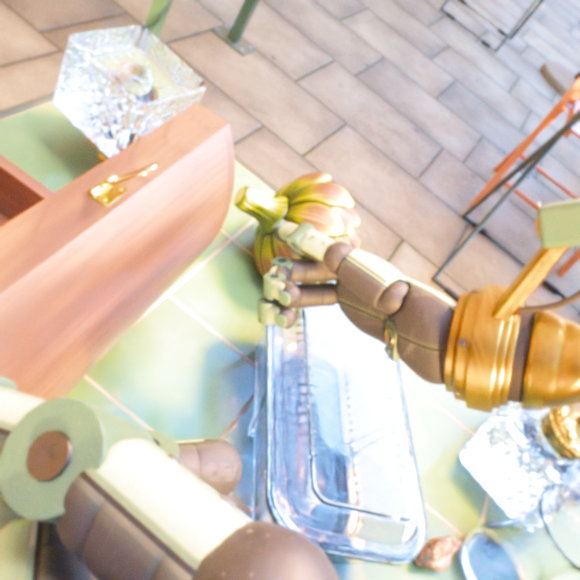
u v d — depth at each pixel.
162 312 0.453
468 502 0.482
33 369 0.228
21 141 0.492
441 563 0.421
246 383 0.450
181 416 0.407
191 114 0.328
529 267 0.275
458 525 0.463
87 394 0.385
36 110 0.522
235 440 0.416
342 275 0.341
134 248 0.272
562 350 0.285
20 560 0.079
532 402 0.297
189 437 0.401
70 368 0.257
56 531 0.084
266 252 0.495
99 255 0.250
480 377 0.295
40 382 0.236
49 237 0.232
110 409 0.386
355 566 0.401
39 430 0.075
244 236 0.551
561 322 0.292
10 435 0.076
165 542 0.065
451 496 0.478
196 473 0.112
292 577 0.061
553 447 0.472
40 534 0.083
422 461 0.486
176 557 0.064
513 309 0.288
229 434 0.416
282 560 0.062
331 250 0.344
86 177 0.262
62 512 0.070
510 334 0.297
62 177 0.489
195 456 0.114
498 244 2.350
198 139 0.315
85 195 0.254
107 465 0.071
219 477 0.115
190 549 0.064
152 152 0.292
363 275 0.334
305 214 0.474
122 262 0.266
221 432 0.414
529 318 0.301
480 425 0.546
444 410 0.535
